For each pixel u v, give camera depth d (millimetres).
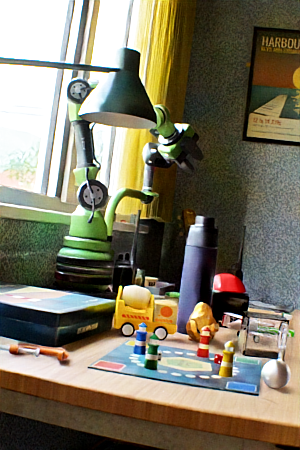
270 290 2782
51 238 1633
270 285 2782
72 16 1817
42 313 947
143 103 1030
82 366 846
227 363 871
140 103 1025
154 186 2403
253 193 2821
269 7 2829
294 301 2750
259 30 2814
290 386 863
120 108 1007
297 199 2765
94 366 840
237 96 2857
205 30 2910
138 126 1138
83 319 1038
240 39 2863
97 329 1117
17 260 1446
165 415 711
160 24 2180
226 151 2863
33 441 1646
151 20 1958
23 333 959
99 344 1025
